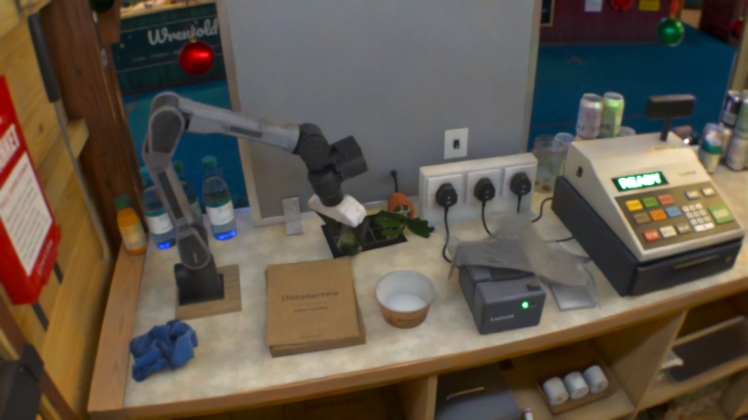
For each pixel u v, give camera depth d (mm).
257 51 1096
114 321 1086
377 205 1388
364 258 1236
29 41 923
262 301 1130
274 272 1167
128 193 1272
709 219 1071
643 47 5673
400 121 1266
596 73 4914
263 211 1326
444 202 1247
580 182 1218
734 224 1069
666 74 4964
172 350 969
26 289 685
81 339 1041
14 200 673
